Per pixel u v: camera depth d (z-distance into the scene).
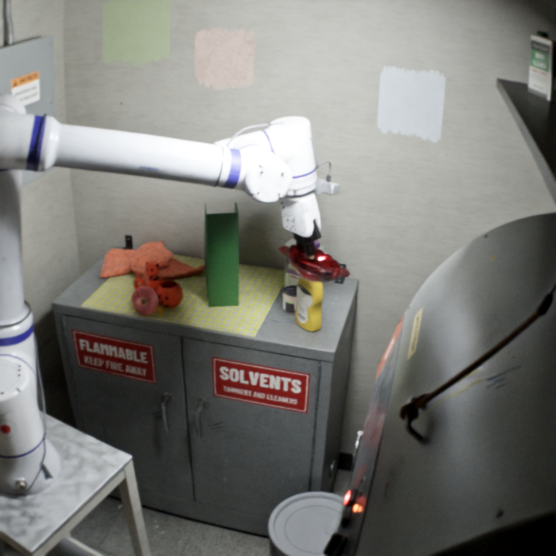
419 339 0.946
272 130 1.416
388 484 0.701
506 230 1.007
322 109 1.911
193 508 2.242
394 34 1.739
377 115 1.873
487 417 0.627
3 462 1.306
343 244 2.104
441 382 0.766
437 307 0.966
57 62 2.011
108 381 2.047
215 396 1.947
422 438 0.701
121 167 1.190
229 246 1.865
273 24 1.820
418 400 0.725
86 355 2.020
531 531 0.467
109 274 2.102
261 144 1.396
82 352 2.019
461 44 1.695
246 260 2.230
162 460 2.158
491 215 1.917
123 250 2.266
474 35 1.669
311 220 1.525
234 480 2.106
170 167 1.219
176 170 1.227
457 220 1.958
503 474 0.535
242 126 2.006
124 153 1.175
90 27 1.965
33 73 1.750
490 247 0.987
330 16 1.764
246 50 1.881
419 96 1.809
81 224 2.349
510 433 0.579
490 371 0.697
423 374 0.835
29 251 2.078
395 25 1.725
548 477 0.493
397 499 0.648
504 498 0.506
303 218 1.519
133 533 1.614
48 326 2.269
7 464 1.308
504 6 1.594
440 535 0.526
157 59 1.967
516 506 0.486
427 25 1.697
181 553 2.141
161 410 1.972
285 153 1.419
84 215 2.326
